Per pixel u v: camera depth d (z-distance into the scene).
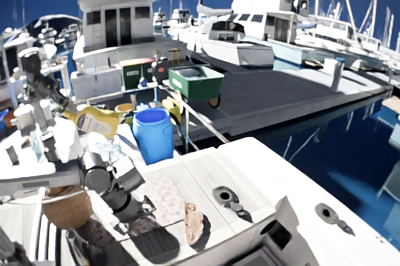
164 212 0.725
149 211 0.551
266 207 0.764
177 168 0.949
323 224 0.630
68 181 0.329
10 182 0.243
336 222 0.618
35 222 0.557
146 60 3.913
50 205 0.490
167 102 2.936
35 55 0.411
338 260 0.541
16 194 0.839
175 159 1.004
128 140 1.703
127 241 0.603
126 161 0.434
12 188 0.249
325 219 0.645
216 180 0.893
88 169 0.347
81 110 0.540
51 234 0.536
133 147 1.616
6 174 0.245
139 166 1.428
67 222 0.547
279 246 0.950
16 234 0.494
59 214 0.516
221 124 3.082
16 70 2.381
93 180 0.355
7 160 0.901
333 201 0.723
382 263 0.424
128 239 0.611
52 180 0.305
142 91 4.123
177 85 3.161
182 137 1.993
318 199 0.740
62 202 0.515
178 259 0.567
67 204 0.528
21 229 0.522
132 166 0.419
